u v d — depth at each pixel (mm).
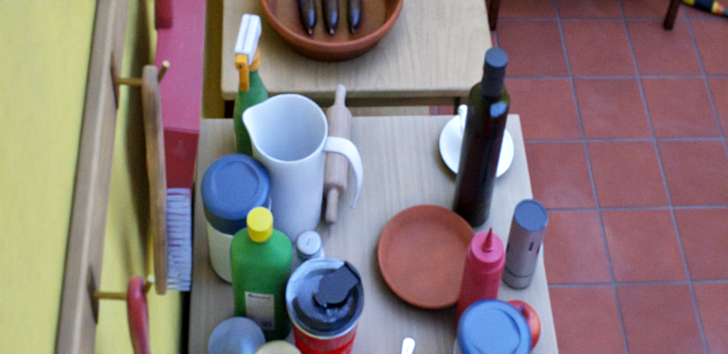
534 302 1593
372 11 2068
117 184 999
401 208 1676
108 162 854
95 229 791
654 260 2710
